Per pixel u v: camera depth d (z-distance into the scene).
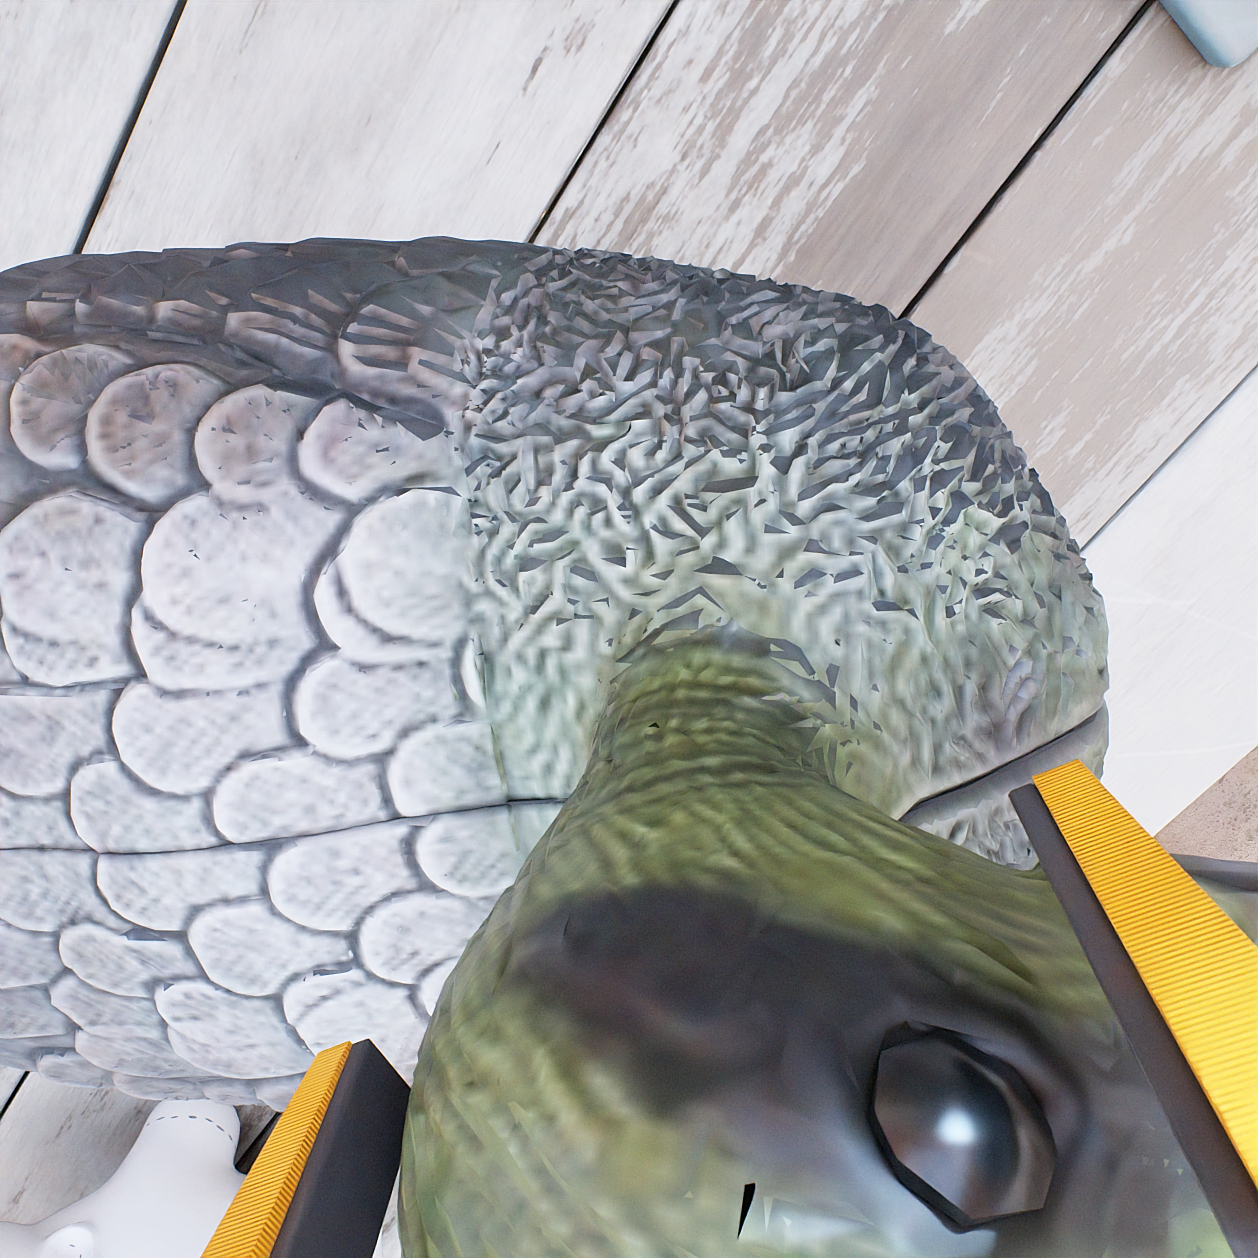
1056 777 0.068
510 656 0.130
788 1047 0.061
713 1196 0.055
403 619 0.129
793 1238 0.054
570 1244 0.056
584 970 0.069
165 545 0.127
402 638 0.130
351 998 0.149
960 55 0.246
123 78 0.240
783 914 0.071
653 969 0.067
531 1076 0.064
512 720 0.133
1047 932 0.072
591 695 0.128
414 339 0.131
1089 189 0.262
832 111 0.250
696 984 0.065
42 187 0.250
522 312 0.134
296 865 0.138
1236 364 0.286
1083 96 0.252
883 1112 0.057
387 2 0.235
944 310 0.275
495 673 0.131
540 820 0.137
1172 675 0.334
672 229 0.262
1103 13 0.243
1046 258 0.269
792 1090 0.058
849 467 0.115
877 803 0.114
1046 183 0.261
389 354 0.130
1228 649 0.330
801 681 0.113
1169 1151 0.060
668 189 0.257
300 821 0.136
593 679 0.128
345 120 0.246
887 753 0.115
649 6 0.238
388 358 0.130
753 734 0.104
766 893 0.074
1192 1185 0.060
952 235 0.266
